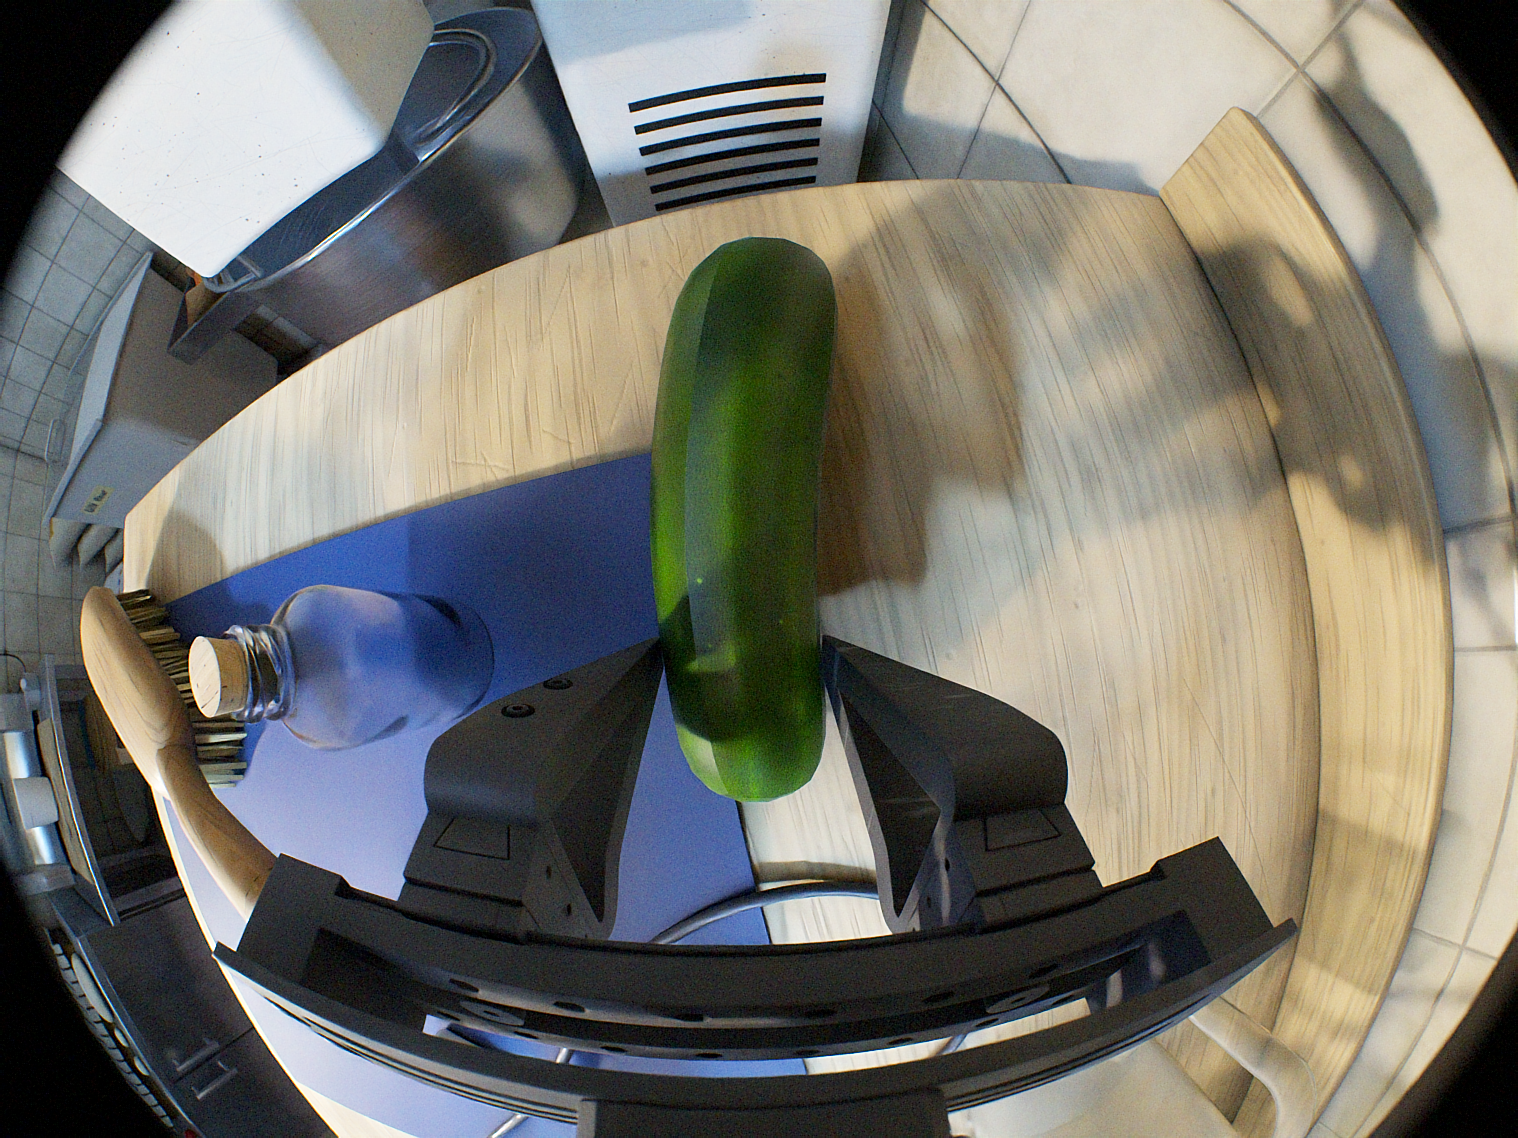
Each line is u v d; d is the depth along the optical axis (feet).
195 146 0.211
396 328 0.555
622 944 0.179
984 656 0.540
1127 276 0.594
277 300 1.115
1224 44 0.321
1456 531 0.292
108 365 1.093
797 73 1.121
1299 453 0.529
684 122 1.237
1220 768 0.536
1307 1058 0.338
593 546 0.528
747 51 1.005
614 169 1.366
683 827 0.505
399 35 0.418
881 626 0.540
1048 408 0.568
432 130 1.331
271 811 0.476
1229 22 0.276
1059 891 0.192
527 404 0.550
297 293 1.115
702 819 0.507
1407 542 0.353
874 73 1.168
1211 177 0.484
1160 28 0.410
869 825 0.355
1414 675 0.347
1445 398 0.267
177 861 0.447
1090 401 0.571
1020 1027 0.497
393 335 0.554
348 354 0.550
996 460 0.559
